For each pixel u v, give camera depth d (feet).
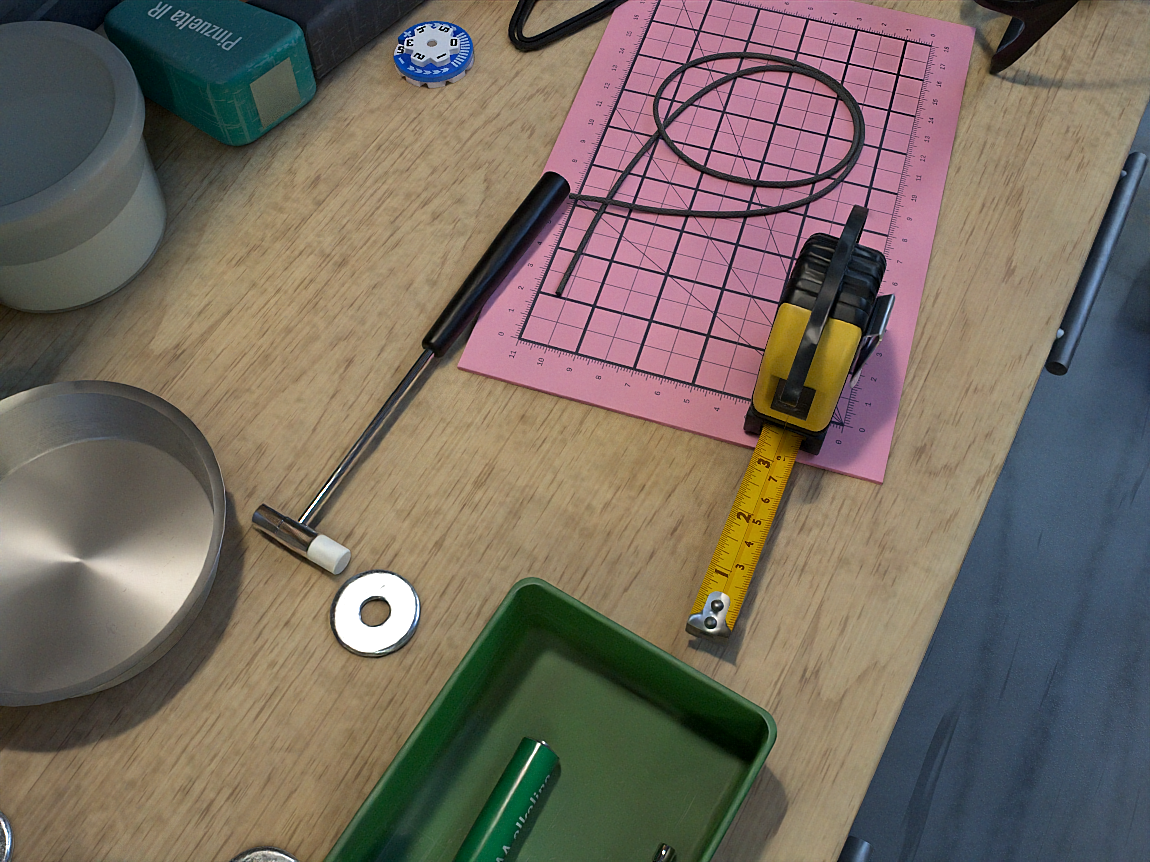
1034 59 1.836
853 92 1.791
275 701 1.338
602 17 1.891
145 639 1.369
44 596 1.397
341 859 1.133
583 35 1.871
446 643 1.370
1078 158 1.732
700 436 1.504
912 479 1.469
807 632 1.372
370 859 1.231
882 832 4.055
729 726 1.268
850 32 1.858
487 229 1.675
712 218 1.670
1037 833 4.043
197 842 1.260
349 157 1.747
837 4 1.890
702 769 1.285
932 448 1.491
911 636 1.367
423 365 1.526
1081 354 5.028
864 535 1.432
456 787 1.278
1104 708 4.259
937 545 1.424
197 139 1.770
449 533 1.440
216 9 1.714
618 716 1.315
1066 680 4.314
